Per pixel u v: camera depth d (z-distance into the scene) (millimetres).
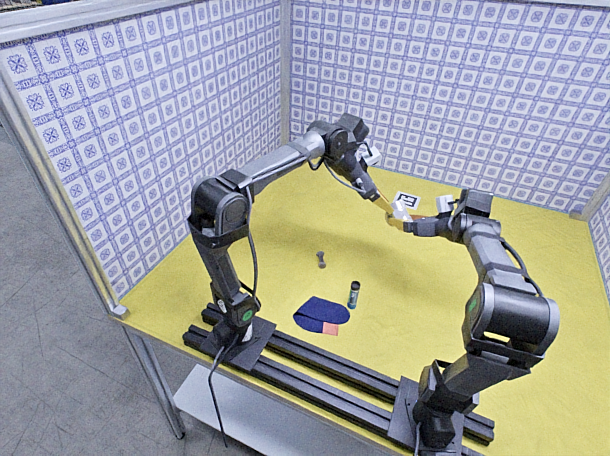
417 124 1412
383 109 1432
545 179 1341
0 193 2786
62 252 2335
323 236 1238
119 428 1558
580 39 1077
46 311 1993
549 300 441
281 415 1393
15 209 2647
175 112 991
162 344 934
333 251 1183
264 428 1356
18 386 1682
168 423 1438
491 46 1172
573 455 753
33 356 1794
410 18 1216
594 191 1300
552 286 1101
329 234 1247
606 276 1114
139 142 905
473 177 1445
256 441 1322
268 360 841
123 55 794
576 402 836
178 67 954
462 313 1012
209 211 591
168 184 1050
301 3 1328
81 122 749
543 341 429
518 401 832
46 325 1927
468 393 569
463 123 1341
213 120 1161
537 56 1140
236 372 859
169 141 1002
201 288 1048
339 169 809
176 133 1019
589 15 1041
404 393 788
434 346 930
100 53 744
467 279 1110
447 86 1291
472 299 482
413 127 1425
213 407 1408
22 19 579
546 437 777
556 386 863
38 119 671
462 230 683
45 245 2378
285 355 884
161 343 932
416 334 955
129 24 786
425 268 1139
